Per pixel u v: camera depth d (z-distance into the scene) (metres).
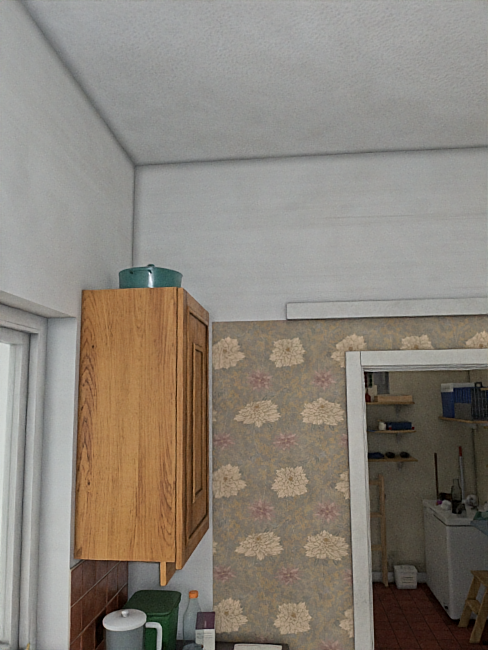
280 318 2.113
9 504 1.463
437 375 5.209
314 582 1.948
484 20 1.391
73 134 1.625
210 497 2.037
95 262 1.792
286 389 2.067
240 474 2.036
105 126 1.915
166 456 1.562
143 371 1.608
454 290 2.056
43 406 1.588
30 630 1.458
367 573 1.919
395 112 1.863
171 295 1.635
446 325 2.038
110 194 1.957
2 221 1.211
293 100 1.785
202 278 2.173
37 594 1.508
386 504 5.078
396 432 4.884
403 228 2.114
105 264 1.889
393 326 2.059
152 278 1.796
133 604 1.831
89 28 1.414
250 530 2.001
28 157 1.338
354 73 1.633
